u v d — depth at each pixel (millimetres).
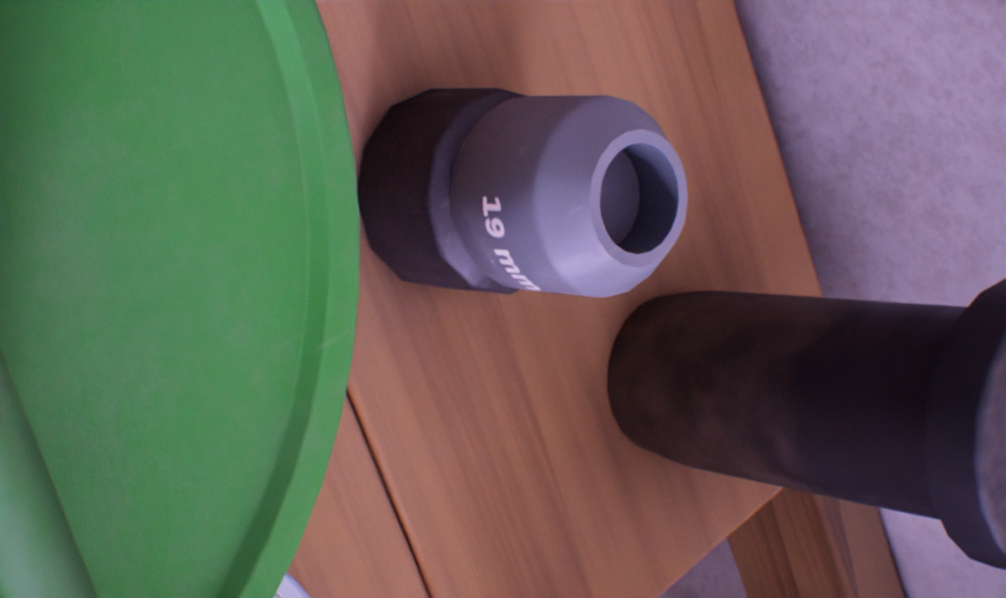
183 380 231
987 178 458
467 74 408
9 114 215
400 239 386
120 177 224
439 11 403
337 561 395
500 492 421
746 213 464
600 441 439
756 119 464
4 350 217
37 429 220
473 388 415
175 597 232
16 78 216
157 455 230
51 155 219
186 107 229
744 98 461
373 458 401
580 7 427
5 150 215
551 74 423
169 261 229
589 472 437
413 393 405
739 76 459
